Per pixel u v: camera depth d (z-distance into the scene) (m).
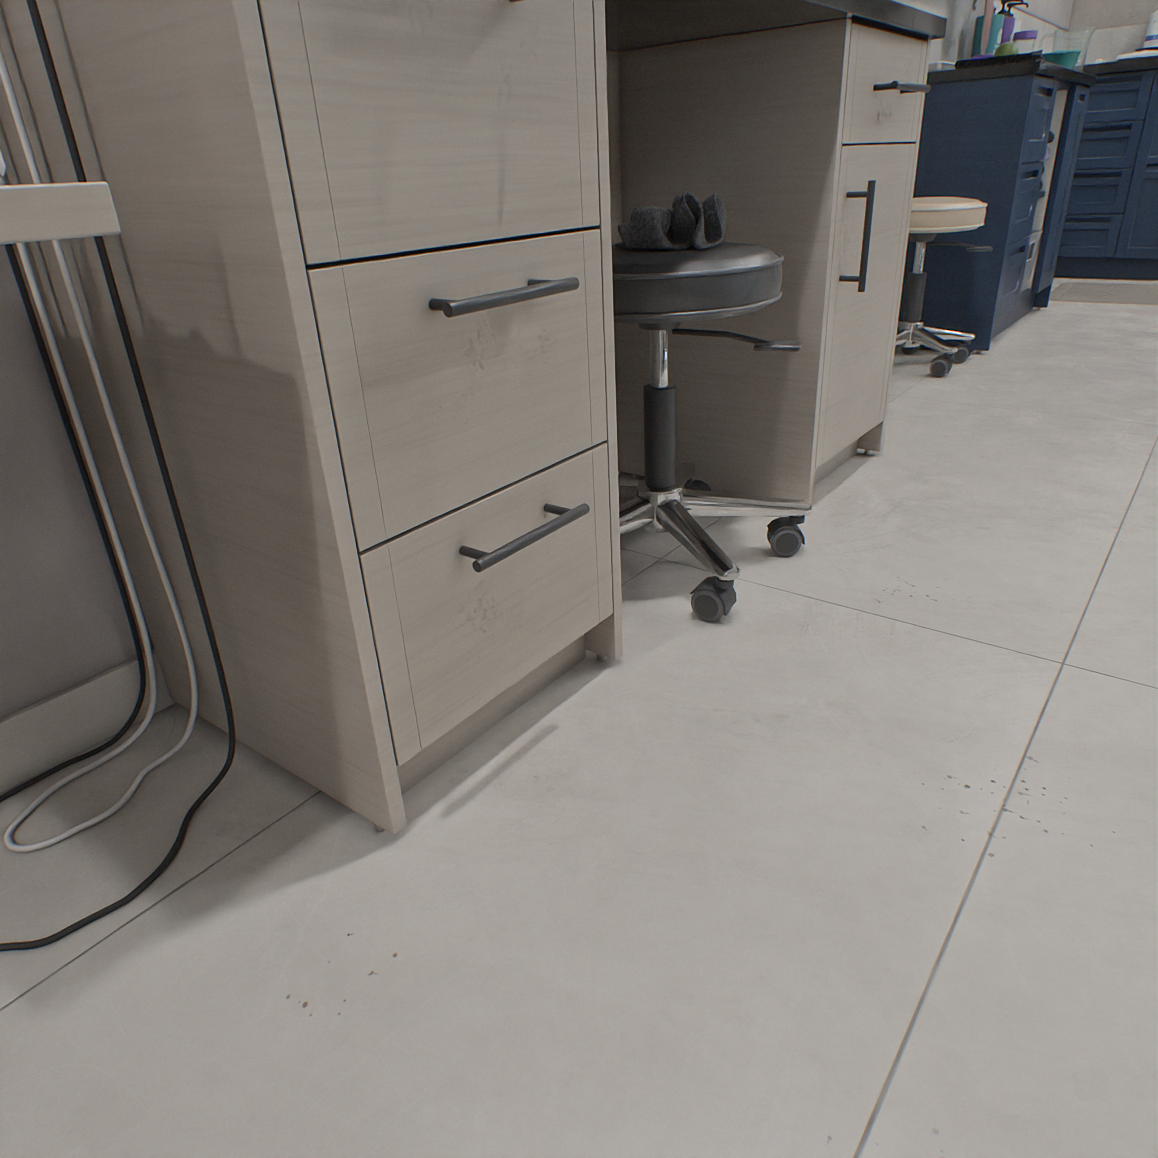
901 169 1.494
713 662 1.088
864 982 0.657
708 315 1.058
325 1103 0.591
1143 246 3.770
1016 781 0.857
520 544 0.795
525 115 0.730
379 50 0.600
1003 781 0.858
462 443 0.762
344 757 0.813
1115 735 0.915
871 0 1.187
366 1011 0.655
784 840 0.798
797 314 1.390
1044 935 0.688
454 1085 0.599
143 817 0.871
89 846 0.836
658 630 1.169
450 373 0.730
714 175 1.386
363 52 0.591
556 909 0.737
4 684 0.904
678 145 1.404
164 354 0.728
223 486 0.754
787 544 1.351
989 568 1.292
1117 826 0.794
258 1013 0.658
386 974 0.685
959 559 1.326
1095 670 1.029
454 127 0.670
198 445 0.754
